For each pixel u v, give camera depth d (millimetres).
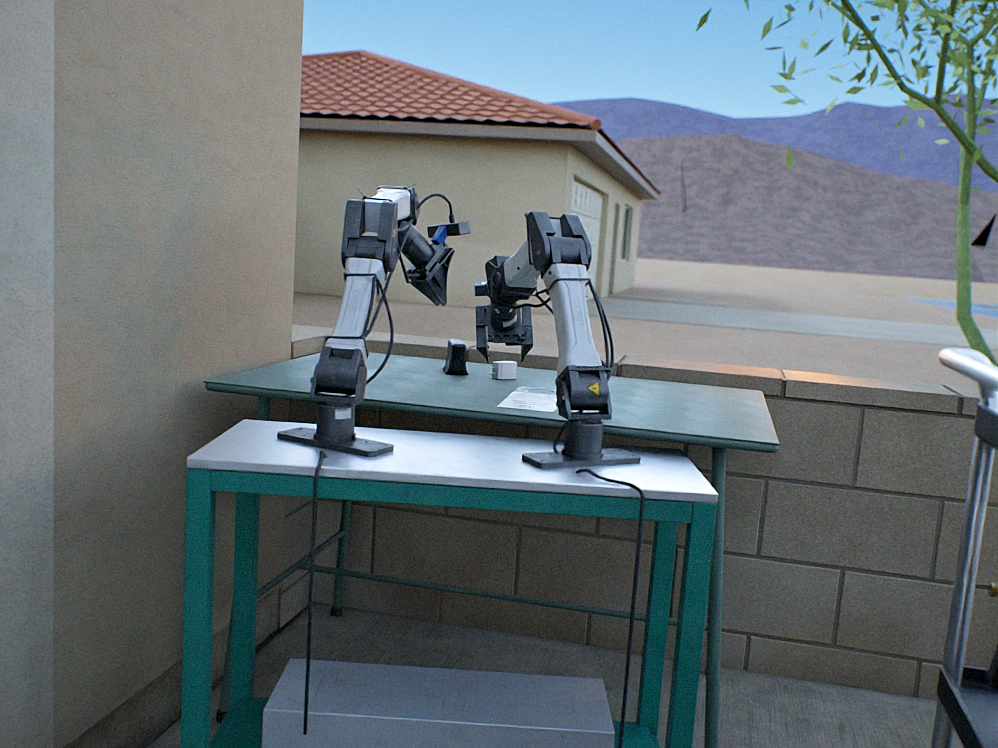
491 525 2501
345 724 1539
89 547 1637
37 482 1483
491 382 2095
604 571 2449
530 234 1700
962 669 1220
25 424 1444
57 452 1531
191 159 1830
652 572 1734
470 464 1496
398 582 2168
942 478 2235
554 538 2468
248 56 2004
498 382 2102
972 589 1203
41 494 1495
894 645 2307
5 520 1422
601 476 1446
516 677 1710
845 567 2315
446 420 2494
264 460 1431
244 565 1725
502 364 2142
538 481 1421
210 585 1462
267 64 2088
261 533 2288
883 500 2272
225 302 2011
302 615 2534
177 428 1875
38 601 1513
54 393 1510
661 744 1997
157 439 1810
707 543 1433
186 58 1780
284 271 2270
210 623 1477
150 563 1828
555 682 1701
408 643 2406
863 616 2316
